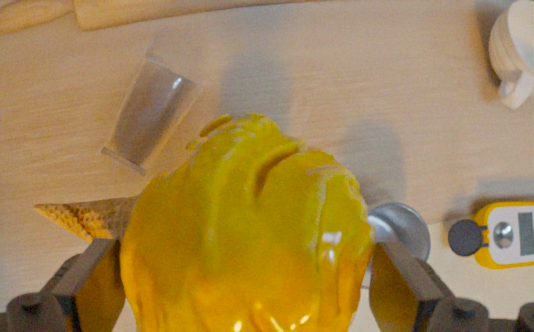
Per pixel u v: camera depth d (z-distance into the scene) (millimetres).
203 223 103
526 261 323
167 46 344
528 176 366
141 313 111
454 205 348
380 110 357
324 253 104
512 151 369
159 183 123
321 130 346
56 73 327
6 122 313
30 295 79
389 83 364
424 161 353
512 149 369
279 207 104
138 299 114
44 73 326
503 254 321
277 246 102
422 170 351
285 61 355
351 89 357
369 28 374
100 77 332
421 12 387
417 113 361
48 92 323
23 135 313
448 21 390
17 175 306
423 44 379
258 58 352
